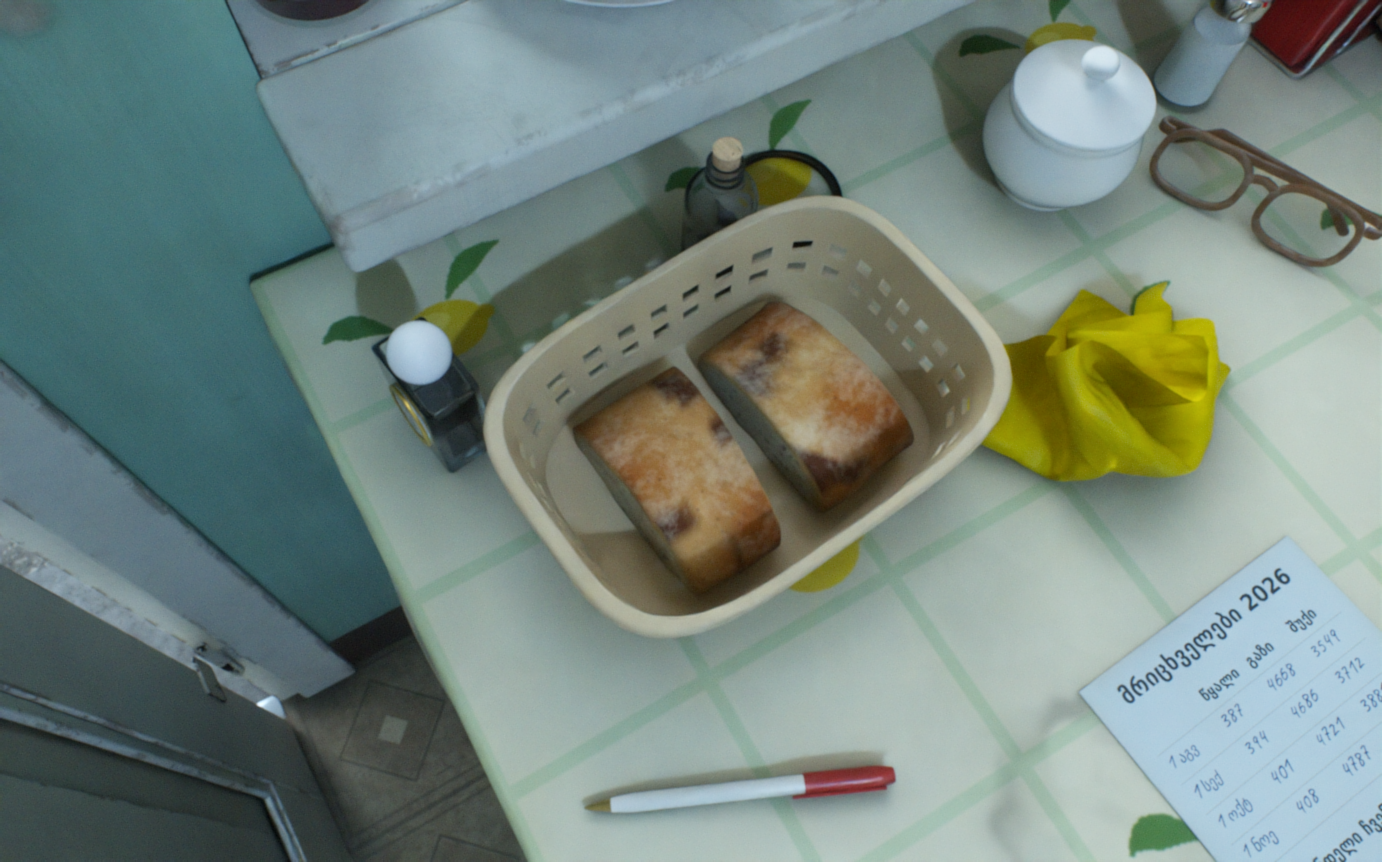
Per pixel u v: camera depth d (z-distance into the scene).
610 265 0.602
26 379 0.585
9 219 0.494
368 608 1.128
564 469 0.544
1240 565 0.537
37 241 0.512
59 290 0.544
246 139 0.525
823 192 0.627
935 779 0.490
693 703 0.501
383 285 0.592
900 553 0.535
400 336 0.470
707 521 0.497
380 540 0.531
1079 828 0.483
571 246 0.606
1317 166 0.643
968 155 0.640
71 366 0.594
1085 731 0.501
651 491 0.497
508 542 0.532
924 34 0.679
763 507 0.504
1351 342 0.593
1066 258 0.611
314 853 1.019
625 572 0.523
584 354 0.522
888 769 0.481
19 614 0.654
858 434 0.521
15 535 0.700
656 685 0.504
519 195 0.510
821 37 0.531
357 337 0.578
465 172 0.479
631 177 0.627
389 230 0.482
